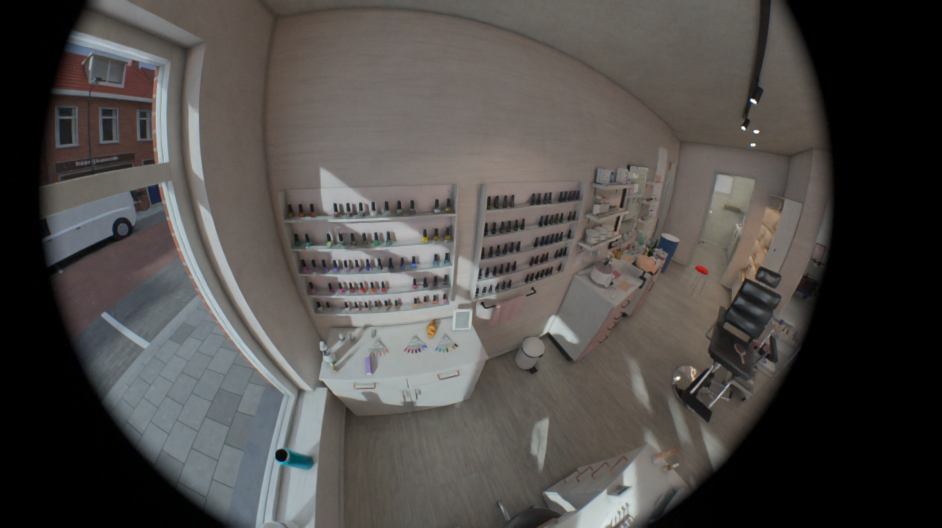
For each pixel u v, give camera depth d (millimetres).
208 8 166
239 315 406
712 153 1313
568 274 1300
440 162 821
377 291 862
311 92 623
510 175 921
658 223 2467
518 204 969
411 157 787
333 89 644
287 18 497
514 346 1401
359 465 402
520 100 842
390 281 896
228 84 352
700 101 595
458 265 974
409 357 767
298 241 727
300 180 692
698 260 1727
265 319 477
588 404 678
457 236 928
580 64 881
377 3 560
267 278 563
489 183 897
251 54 419
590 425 506
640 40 456
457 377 768
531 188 968
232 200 427
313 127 660
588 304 1116
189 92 233
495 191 915
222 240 363
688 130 1288
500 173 904
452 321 1027
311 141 671
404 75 699
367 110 700
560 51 828
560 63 847
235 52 339
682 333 782
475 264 967
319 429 387
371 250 834
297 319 707
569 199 1026
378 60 658
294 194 693
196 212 310
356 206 773
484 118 821
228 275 374
